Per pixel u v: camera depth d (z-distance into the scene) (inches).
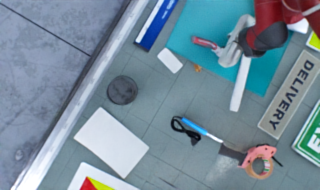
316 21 53.87
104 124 62.78
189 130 65.20
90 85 63.01
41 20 96.48
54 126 65.59
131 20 64.22
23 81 95.55
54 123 65.42
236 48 56.16
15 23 95.53
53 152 61.93
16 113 95.16
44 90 96.26
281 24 49.25
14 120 95.05
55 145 62.00
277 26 49.06
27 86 95.67
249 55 54.30
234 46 56.29
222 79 66.79
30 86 95.78
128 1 67.72
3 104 94.74
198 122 66.01
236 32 57.97
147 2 64.69
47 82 96.40
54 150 61.96
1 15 95.07
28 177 61.30
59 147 62.10
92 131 61.97
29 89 95.73
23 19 95.83
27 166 64.60
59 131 62.15
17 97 95.26
